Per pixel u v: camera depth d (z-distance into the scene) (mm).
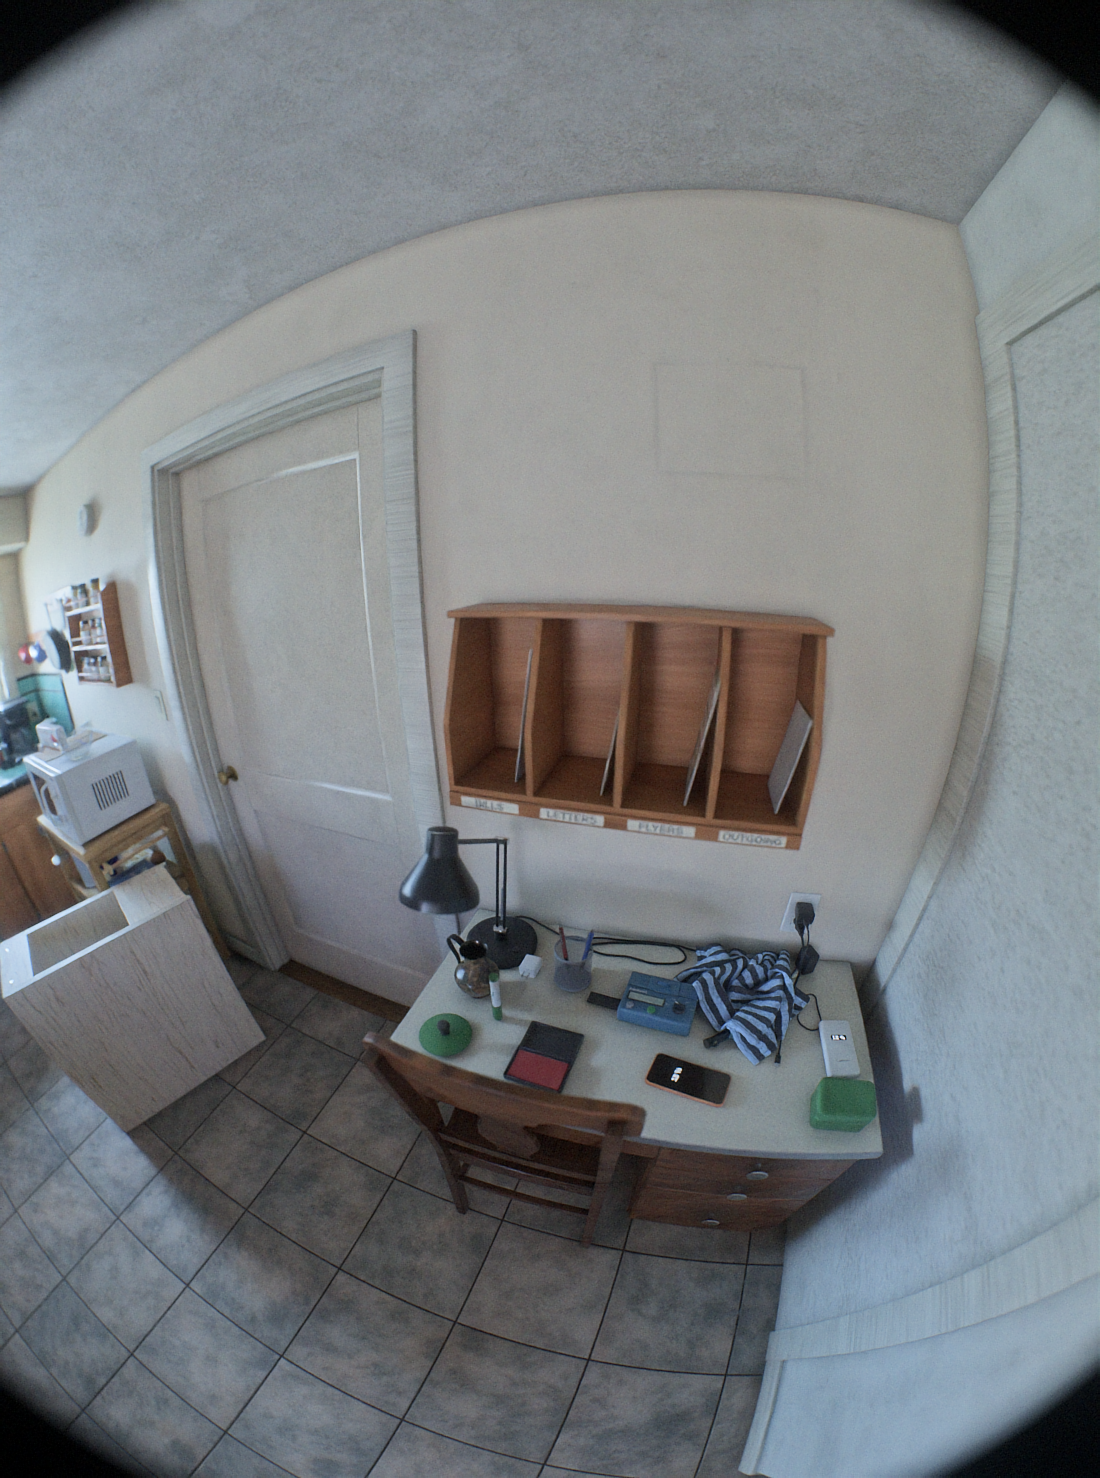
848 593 705
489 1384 441
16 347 463
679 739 886
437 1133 766
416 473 860
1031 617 486
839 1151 525
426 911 703
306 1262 711
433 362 768
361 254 685
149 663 1369
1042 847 435
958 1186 334
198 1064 1204
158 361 885
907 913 808
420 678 1008
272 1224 797
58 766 1181
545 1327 608
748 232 505
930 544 623
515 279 661
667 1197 736
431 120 321
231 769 1499
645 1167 746
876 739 769
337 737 1295
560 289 650
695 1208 735
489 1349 542
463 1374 465
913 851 808
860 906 886
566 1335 584
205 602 1284
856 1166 643
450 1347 539
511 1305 670
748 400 643
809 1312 447
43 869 1626
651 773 876
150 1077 1038
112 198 242
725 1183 655
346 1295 641
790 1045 758
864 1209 527
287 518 1101
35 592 1628
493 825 1104
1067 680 407
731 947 1023
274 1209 846
